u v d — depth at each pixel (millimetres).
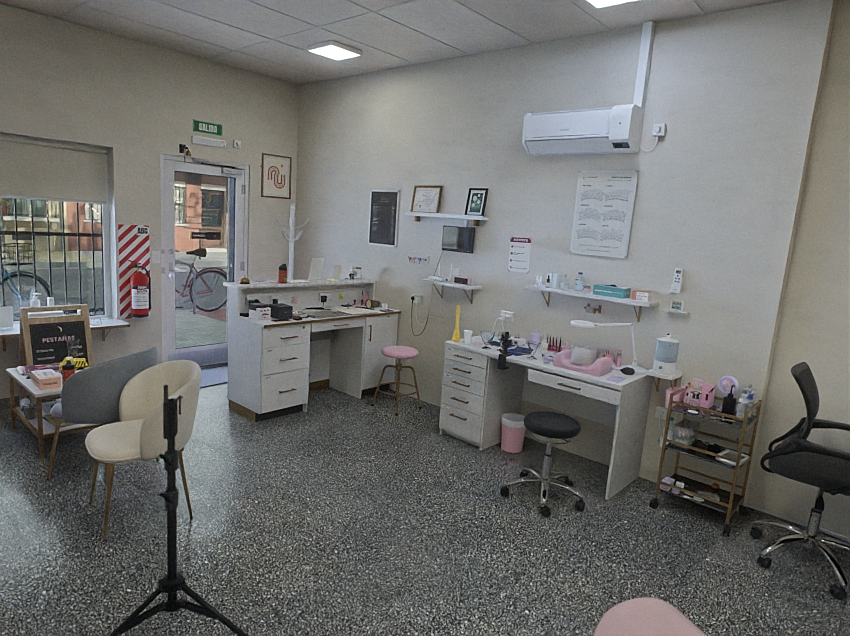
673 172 3623
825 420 3109
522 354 4052
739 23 3311
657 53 3629
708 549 3070
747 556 3029
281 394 4500
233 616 2312
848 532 3259
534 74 4223
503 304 4576
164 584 2165
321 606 2408
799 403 3368
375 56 4832
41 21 4338
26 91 4340
